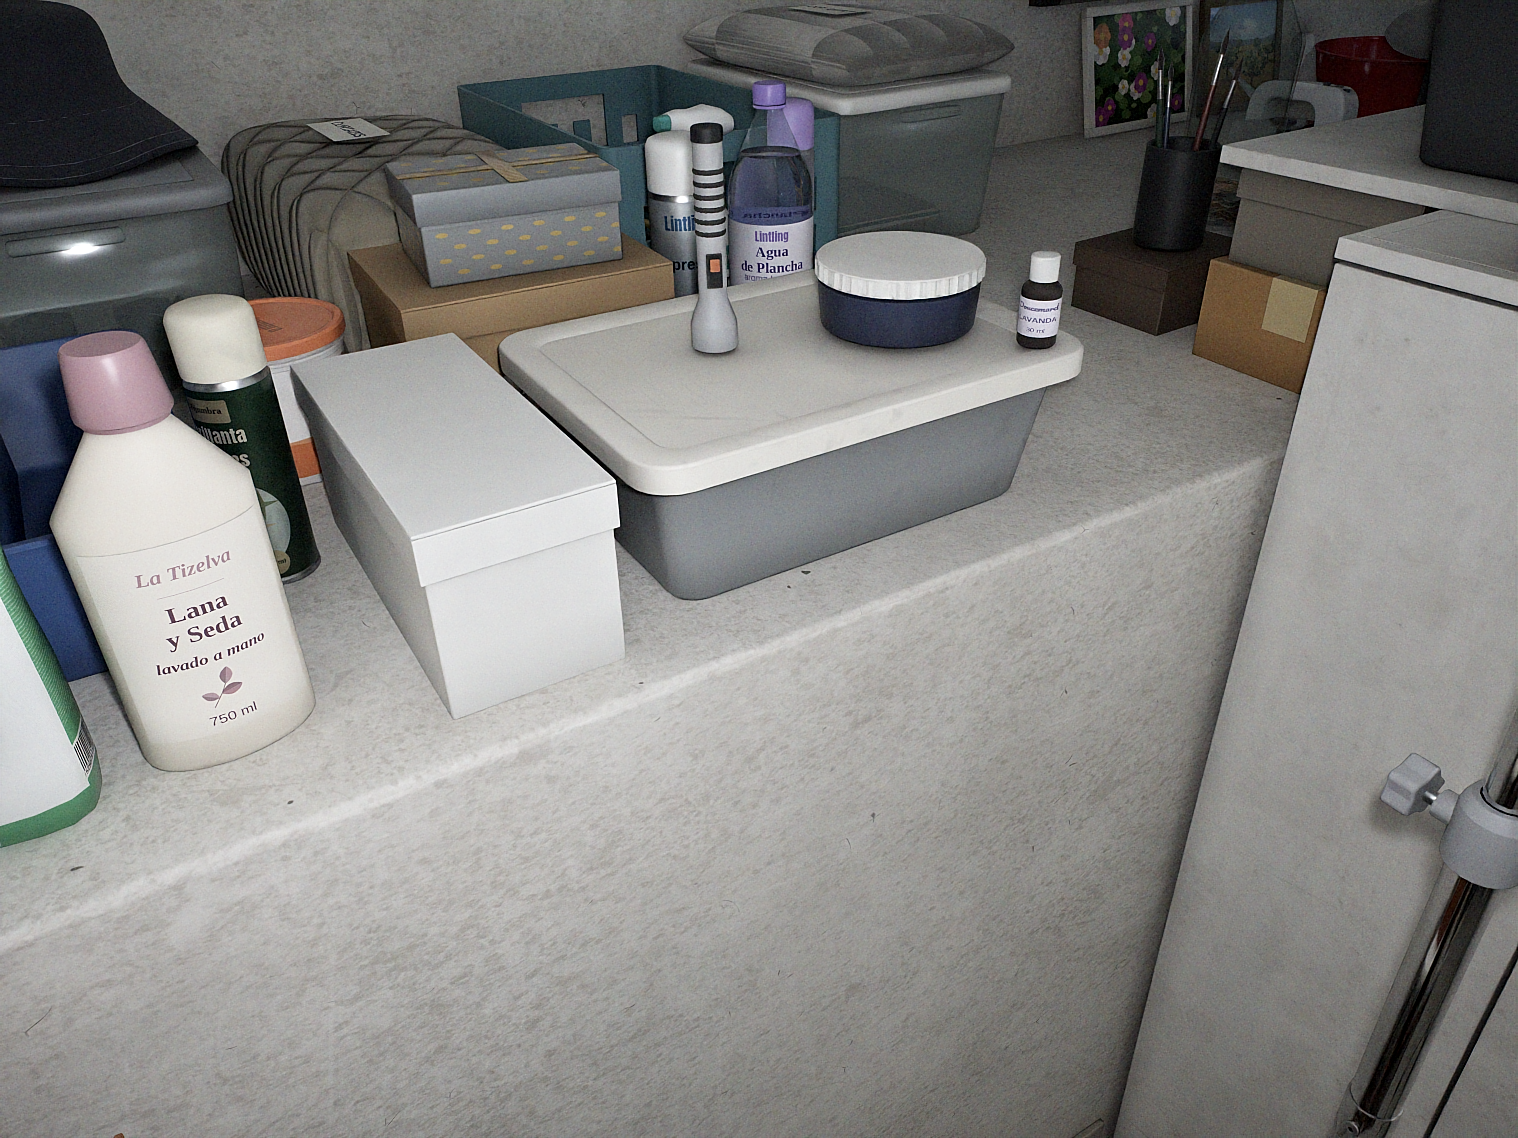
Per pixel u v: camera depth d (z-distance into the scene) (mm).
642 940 822
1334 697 992
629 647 757
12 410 962
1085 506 910
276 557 819
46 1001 588
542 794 706
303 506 828
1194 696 1102
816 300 963
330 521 911
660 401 788
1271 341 1095
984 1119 1285
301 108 1423
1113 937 1252
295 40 1387
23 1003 582
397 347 867
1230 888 1170
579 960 795
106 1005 608
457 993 745
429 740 681
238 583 624
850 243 900
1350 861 1029
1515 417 796
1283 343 1085
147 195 1006
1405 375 854
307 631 780
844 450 786
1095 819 1108
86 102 1057
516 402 775
